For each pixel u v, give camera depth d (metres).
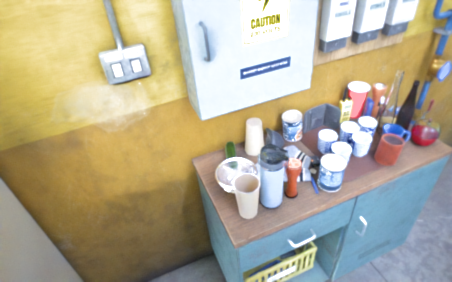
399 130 1.240
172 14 0.943
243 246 0.985
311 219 1.060
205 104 1.011
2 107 0.898
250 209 0.993
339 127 1.392
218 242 1.395
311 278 1.528
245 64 0.985
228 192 1.138
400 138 1.151
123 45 0.937
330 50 1.207
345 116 1.405
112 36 0.910
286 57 1.034
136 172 1.236
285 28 0.968
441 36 1.452
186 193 1.422
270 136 1.317
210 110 1.033
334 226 1.168
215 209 1.099
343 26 1.149
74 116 1.001
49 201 1.147
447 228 1.800
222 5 0.845
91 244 1.363
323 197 1.079
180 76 1.074
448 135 2.182
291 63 1.058
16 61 0.846
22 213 1.072
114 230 1.371
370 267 1.651
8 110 0.909
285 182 1.153
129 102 1.052
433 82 1.725
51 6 0.807
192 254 1.726
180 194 1.410
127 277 1.606
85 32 0.874
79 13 0.841
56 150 1.043
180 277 1.700
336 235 1.319
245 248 0.991
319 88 1.384
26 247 1.024
